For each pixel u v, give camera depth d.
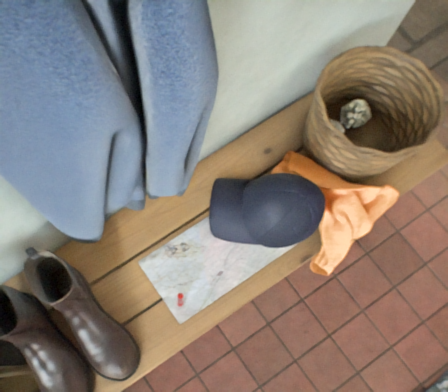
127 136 0.430
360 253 1.380
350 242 0.897
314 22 0.724
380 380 1.278
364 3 0.781
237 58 0.671
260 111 0.937
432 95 0.822
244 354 1.291
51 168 0.480
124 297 0.867
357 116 0.918
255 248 0.896
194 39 0.328
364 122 0.936
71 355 0.789
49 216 0.627
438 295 1.348
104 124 0.384
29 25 0.279
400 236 1.398
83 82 0.331
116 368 0.780
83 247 0.893
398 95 0.899
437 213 1.421
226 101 0.779
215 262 0.886
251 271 0.883
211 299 0.866
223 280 0.877
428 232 1.403
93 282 0.880
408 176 0.949
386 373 1.283
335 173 0.915
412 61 0.830
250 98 0.838
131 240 0.899
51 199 0.567
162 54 0.331
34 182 0.517
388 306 1.337
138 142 0.437
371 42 0.972
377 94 0.935
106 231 0.903
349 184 0.880
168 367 1.277
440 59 1.585
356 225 0.885
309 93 1.022
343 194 0.894
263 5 0.592
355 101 0.927
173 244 0.895
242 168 0.947
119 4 0.347
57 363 0.766
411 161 0.959
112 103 0.366
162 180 0.535
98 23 0.321
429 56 1.586
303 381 1.273
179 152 0.454
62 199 0.563
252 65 0.722
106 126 0.388
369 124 0.973
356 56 0.844
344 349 1.300
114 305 0.863
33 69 0.317
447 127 1.509
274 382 1.271
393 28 0.980
